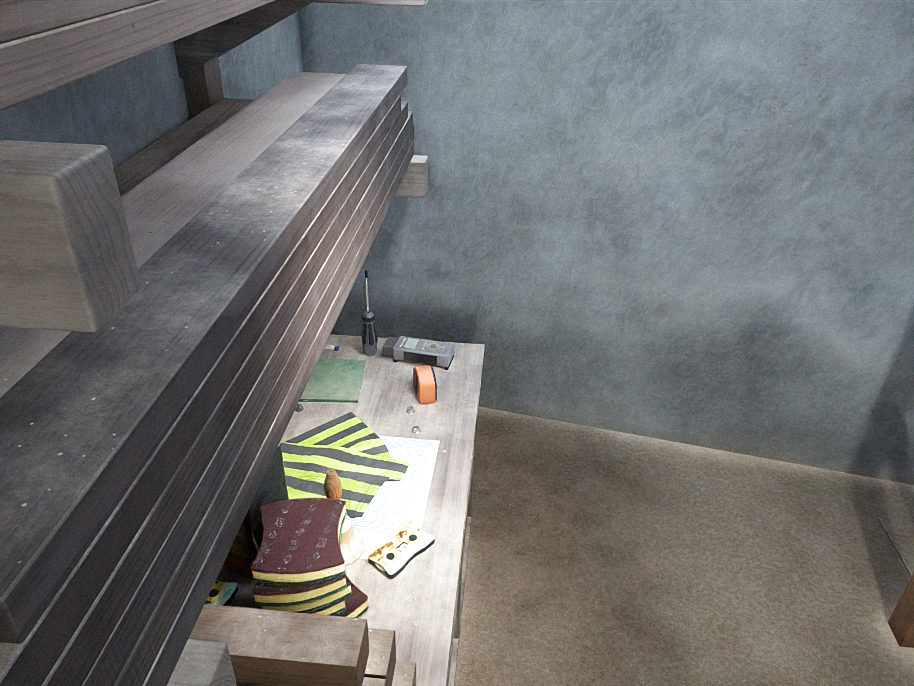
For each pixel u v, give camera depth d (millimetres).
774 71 1722
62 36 389
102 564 376
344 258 874
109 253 314
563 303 2189
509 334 2296
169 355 460
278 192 712
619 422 2358
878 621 1771
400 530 1148
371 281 2332
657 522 2036
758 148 1819
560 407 2390
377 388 1495
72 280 295
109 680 391
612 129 1889
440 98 1967
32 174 274
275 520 974
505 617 1757
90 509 361
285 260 646
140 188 769
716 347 2130
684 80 1784
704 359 2160
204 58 1279
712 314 2080
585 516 2050
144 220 695
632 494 2129
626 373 2256
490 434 2352
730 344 2113
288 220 652
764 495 2138
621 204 1985
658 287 2081
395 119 1161
